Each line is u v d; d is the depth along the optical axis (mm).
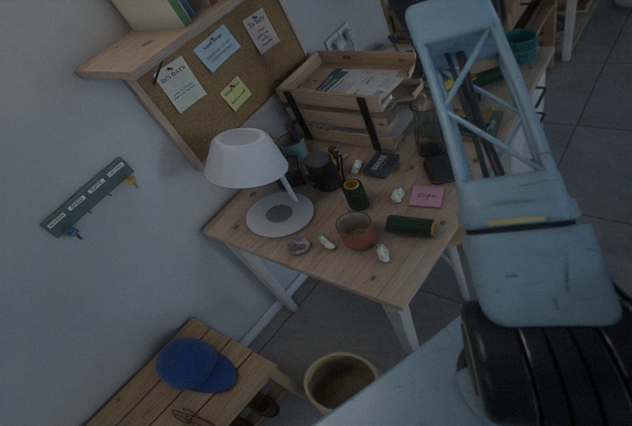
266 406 1344
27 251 1009
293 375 1536
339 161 1310
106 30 989
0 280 982
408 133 1293
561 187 353
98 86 1016
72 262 1096
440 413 444
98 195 1079
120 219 1157
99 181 1070
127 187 1145
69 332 1145
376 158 1244
